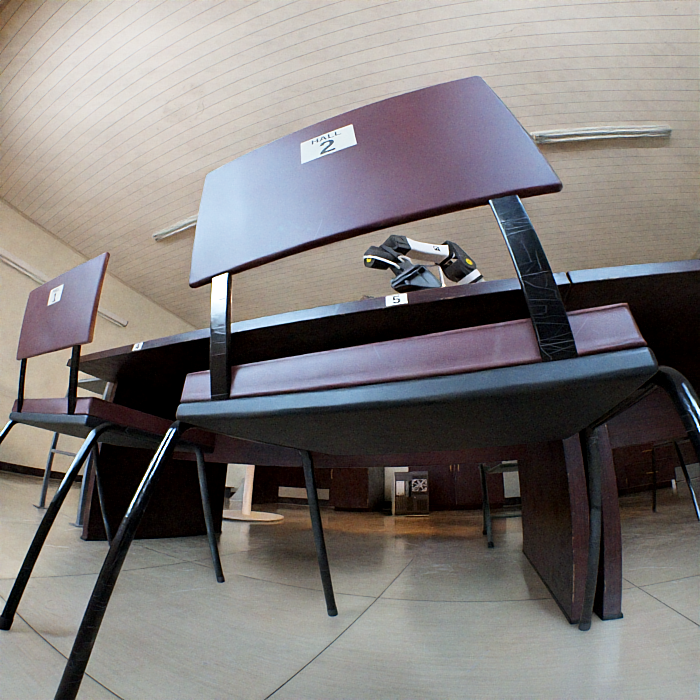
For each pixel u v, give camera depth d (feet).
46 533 1.119
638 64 3.617
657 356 2.620
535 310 0.708
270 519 6.599
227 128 6.454
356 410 0.841
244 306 14.801
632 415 2.545
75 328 1.841
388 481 11.571
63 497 1.288
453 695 0.724
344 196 0.995
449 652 1.103
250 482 7.454
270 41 4.309
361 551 3.854
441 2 3.354
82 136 5.912
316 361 0.955
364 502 9.498
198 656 0.973
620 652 0.760
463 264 3.143
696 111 4.129
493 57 4.404
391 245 2.866
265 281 12.942
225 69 4.874
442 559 3.247
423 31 4.036
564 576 1.489
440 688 0.786
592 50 3.667
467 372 0.763
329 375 0.912
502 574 2.409
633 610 1.112
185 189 8.285
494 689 0.723
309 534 5.158
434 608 1.762
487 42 4.080
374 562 3.239
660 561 1.753
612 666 0.680
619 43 3.318
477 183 0.812
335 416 0.901
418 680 0.865
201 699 0.648
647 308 1.821
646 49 3.230
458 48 4.328
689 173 5.930
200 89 5.296
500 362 0.730
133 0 2.914
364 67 4.981
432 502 9.550
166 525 3.709
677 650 0.627
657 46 3.078
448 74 4.987
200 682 0.761
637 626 0.929
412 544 4.279
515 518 6.273
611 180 7.022
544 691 0.642
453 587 2.201
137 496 0.923
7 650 0.578
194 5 3.286
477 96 0.862
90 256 10.846
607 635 0.939
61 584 1.388
